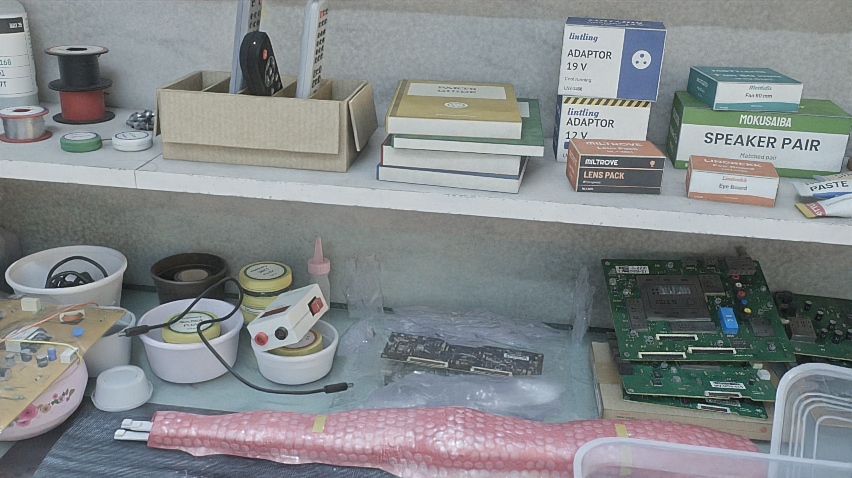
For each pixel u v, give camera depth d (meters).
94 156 0.878
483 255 1.094
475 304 1.123
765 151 0.888
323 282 1.142
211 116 0.846
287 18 1.013
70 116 1.004
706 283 0.996
